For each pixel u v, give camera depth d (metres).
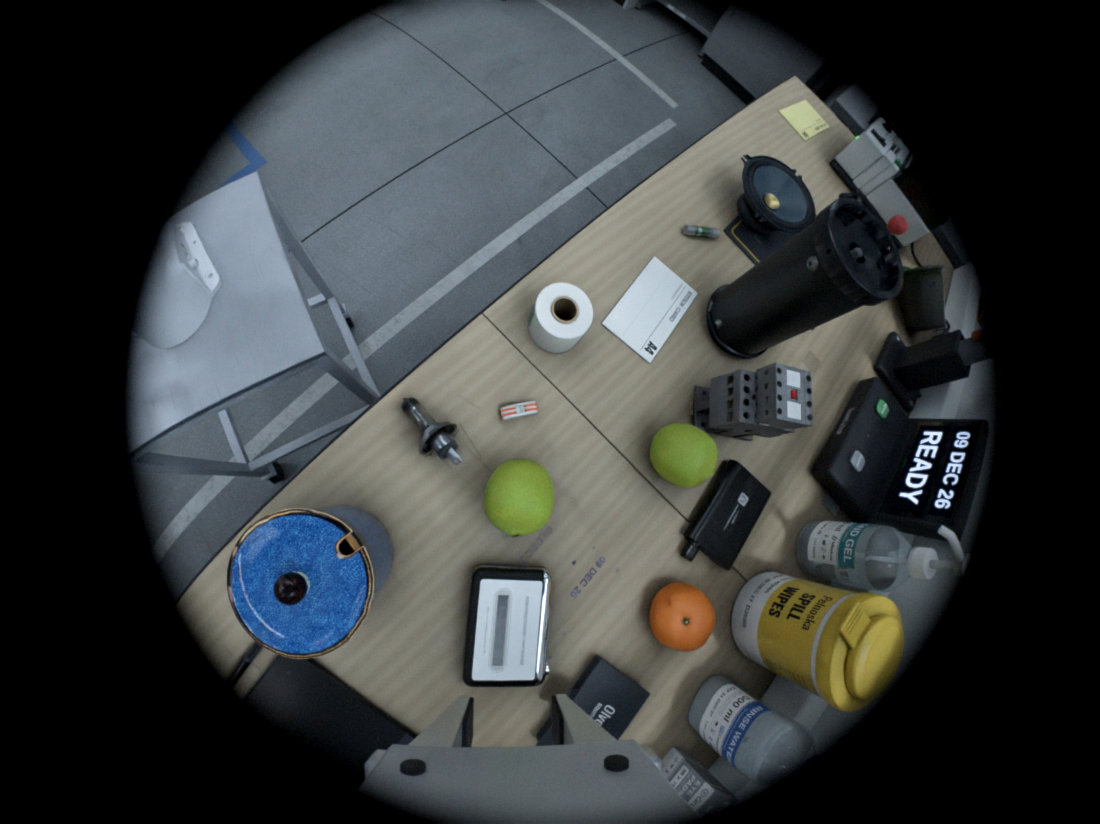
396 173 1.336
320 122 1.300
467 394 0.399
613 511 0.414
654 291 0.477
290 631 0.228
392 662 0.334
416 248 1.302
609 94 1.668
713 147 0.562
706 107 1.819
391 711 0.324
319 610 0.235
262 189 0.568
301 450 1.098
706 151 0.556
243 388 0.512
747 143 0.586
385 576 0.308
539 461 0.404
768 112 0.623
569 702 0.161
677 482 0.390
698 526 0.416
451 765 0.078
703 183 0.539
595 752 0.086
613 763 0.077
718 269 0.513
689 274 0.499
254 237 0.552
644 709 0.381
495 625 0.340
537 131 1.523
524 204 1.438
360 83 1.372
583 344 0.442
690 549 0.411
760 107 0.620
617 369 0.447
